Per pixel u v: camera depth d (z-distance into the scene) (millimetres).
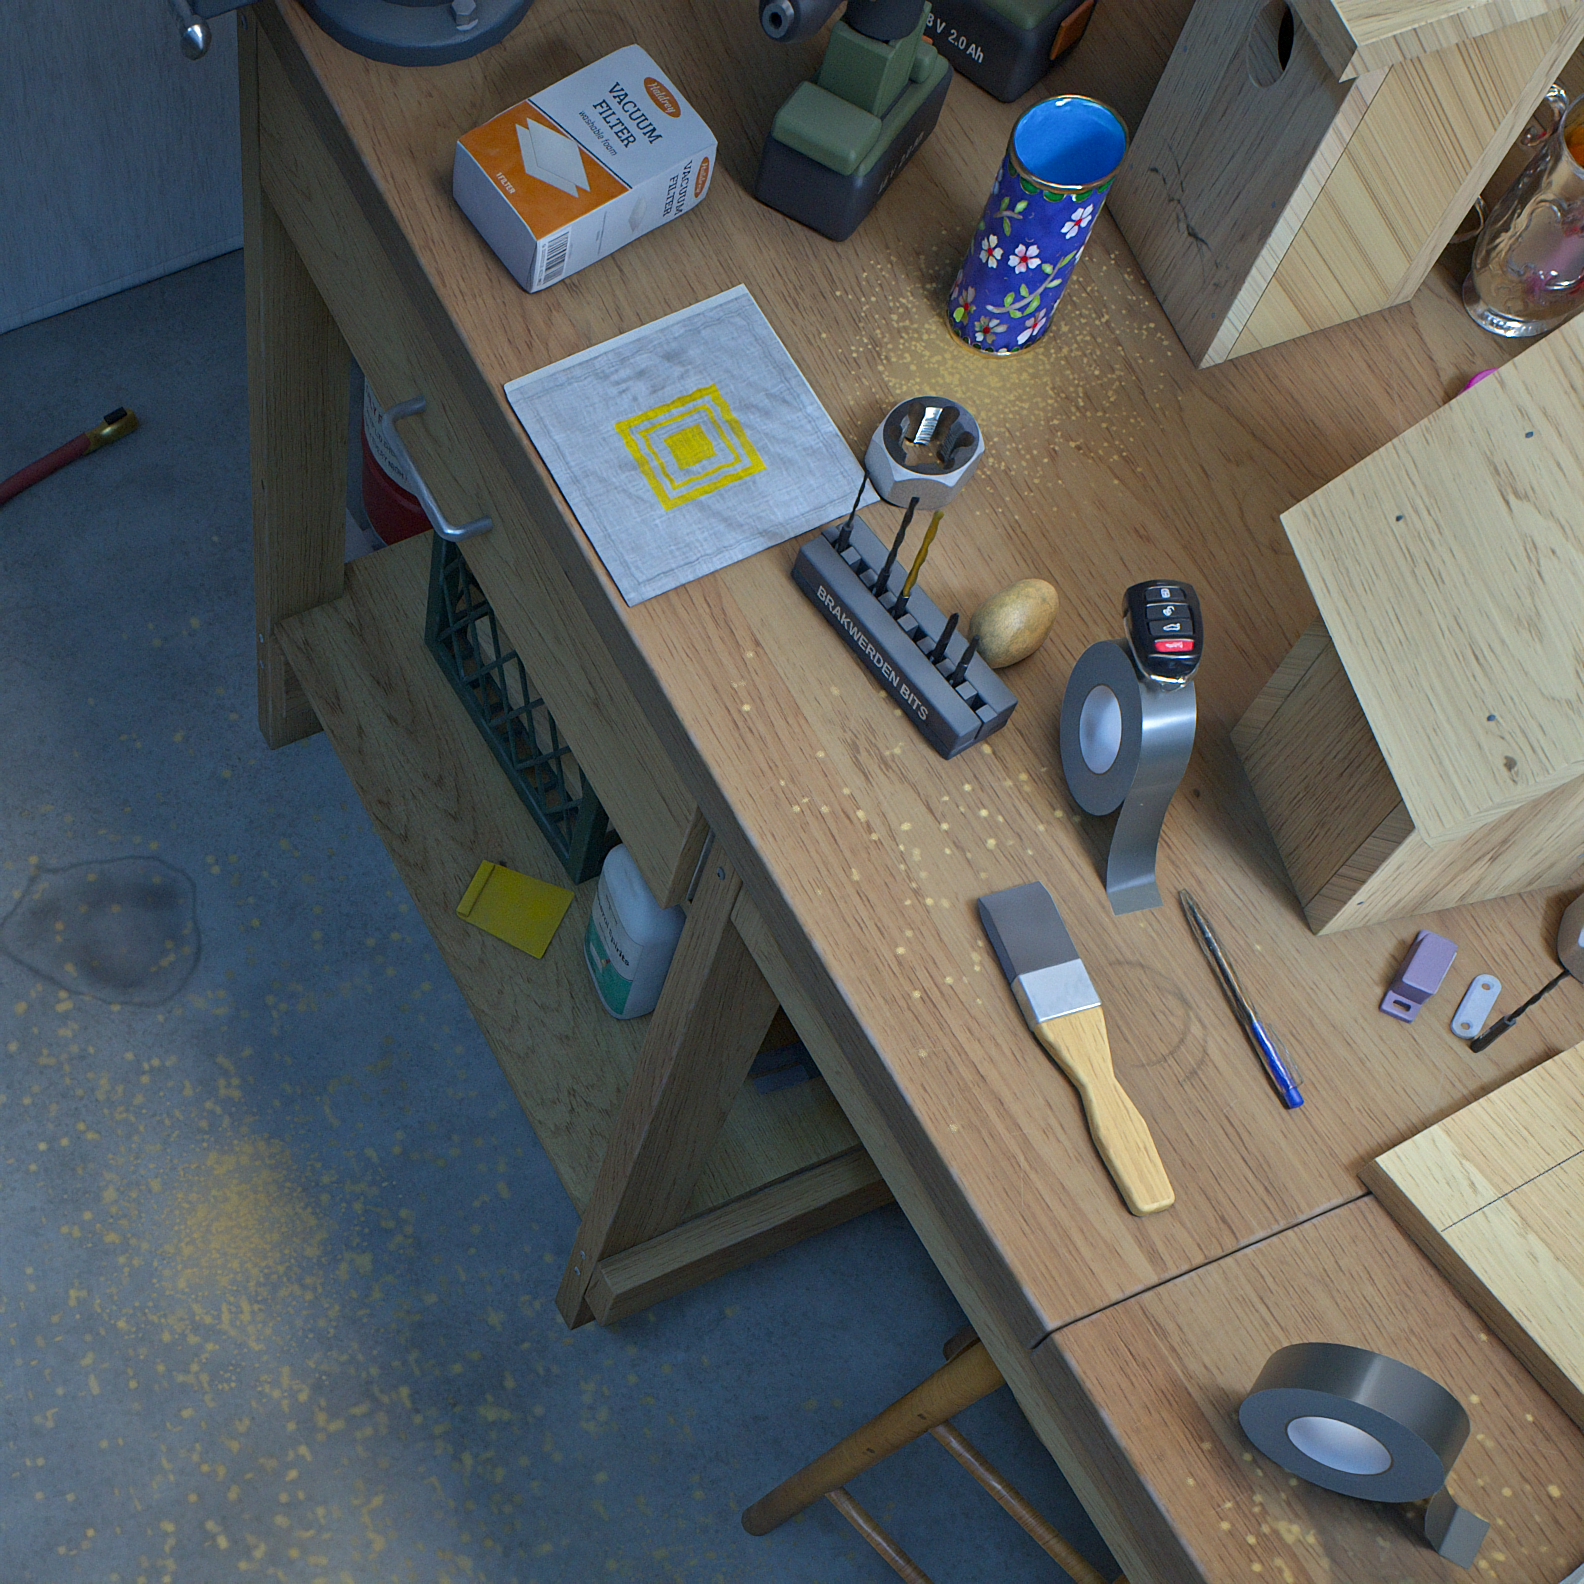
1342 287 1251
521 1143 2096
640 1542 1953
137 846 2216
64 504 2366
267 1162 2088
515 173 1271
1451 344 1274
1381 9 1061
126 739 2261
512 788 2000
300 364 1780
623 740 1300
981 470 1249
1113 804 1130
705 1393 2004
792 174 1285
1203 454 1251
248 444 2395
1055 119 1202
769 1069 1891
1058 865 1158
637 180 1270
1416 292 1287
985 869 1158
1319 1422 1022
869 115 1250
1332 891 1120
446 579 1947
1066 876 1156
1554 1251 1059
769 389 1267
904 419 1230
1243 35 1172
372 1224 2065
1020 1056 1118
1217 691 1196
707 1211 1857
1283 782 1145
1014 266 1220
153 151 2337
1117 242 1304
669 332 1281
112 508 2364
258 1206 2072
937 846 1163
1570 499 970
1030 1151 1099
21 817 2227
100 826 2224
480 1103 2112
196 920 2185
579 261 1291
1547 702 966
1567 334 979
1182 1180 1093
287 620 2065
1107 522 1236
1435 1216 1065
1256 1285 1073
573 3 1371
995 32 1310
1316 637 1098
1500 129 1179
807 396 1265
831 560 1199
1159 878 1155
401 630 2061
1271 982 1133
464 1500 1967
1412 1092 1110
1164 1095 1110
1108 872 1148
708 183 1305
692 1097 1566
